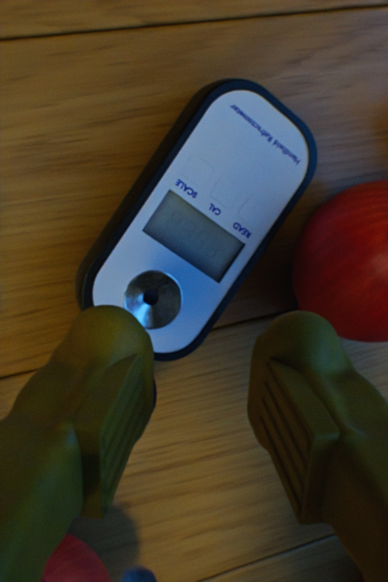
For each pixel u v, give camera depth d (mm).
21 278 251
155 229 244
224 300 256
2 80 233
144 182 238
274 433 124
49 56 236
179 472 295
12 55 232
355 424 110
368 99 282
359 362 313
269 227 256
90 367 121
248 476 308
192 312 254
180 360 282
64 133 244
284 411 116
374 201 231
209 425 294
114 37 242
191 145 238
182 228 247
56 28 235
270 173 251
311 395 115
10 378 260
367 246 226
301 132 251
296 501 111
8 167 240
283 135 249
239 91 239
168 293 251
